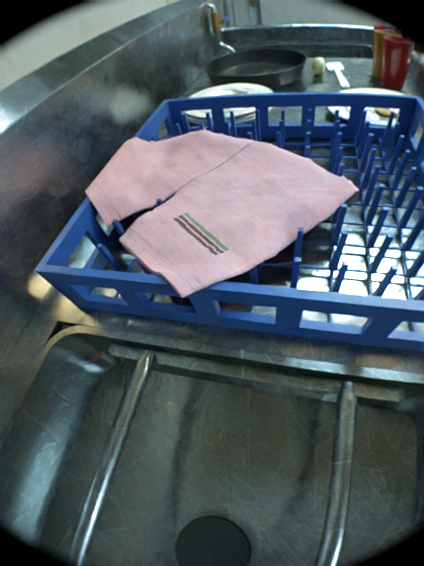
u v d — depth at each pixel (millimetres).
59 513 385
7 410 345
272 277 403
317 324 322
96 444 444
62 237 371
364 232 425
